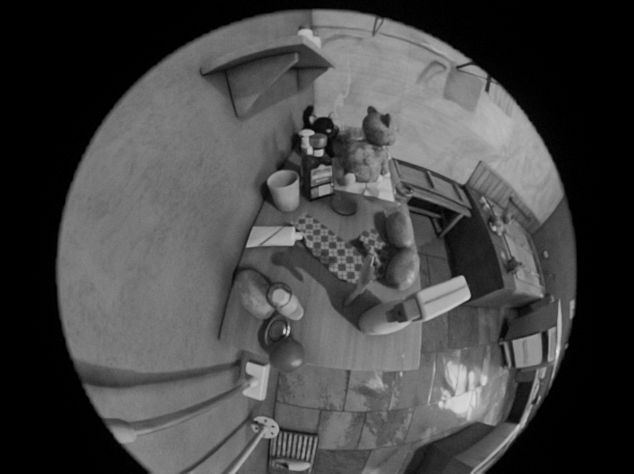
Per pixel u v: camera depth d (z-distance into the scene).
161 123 0.068
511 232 0.721
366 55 0.278
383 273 0.334
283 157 0.507
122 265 0.085
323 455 0.629
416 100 0.493
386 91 0.513
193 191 0.181
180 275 0.188
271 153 0.406
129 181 0.068
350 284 0.334
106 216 0.050
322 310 0.314
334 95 0.627
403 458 0.532
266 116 0.298
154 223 0.126
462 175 0.866
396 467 0.490
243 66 0.089
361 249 0.364
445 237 1.297
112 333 0.061
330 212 0.411
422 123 0.641
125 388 0.051
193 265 0.215
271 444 0.636
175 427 0.106
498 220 0.637
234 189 0.288
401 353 0.274
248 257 0.363
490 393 0.608
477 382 0.717
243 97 0.157
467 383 0.742
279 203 0.381
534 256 0.711
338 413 0.783
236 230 0.333
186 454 0.084
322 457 0.619
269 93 0.253
